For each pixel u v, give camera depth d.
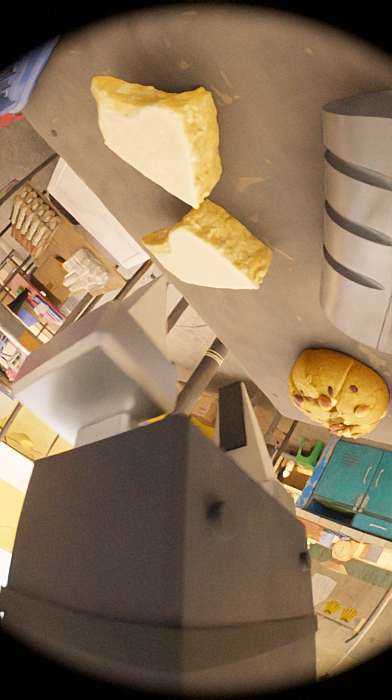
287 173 0.134
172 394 0.059
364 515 1.887
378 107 0.058
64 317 2.212
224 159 0.146
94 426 0.059
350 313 0.136
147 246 0.204
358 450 2.286
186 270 0.200
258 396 2.384
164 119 0.104
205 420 2.832
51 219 1.370
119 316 0.053
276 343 0.281
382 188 0.078
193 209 0.175
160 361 0.060
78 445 0.058
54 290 2.232
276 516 0.065
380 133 0.062
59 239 1.633
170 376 0.062
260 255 0.182
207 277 0.194
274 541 0.058
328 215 0.108
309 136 0.109
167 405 0.058
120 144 0.128
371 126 0.062
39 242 1.505
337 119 0.069
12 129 1.330
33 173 1.222
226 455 0.055
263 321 0.263
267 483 0.098
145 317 0.072
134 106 0.105
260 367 0.343
